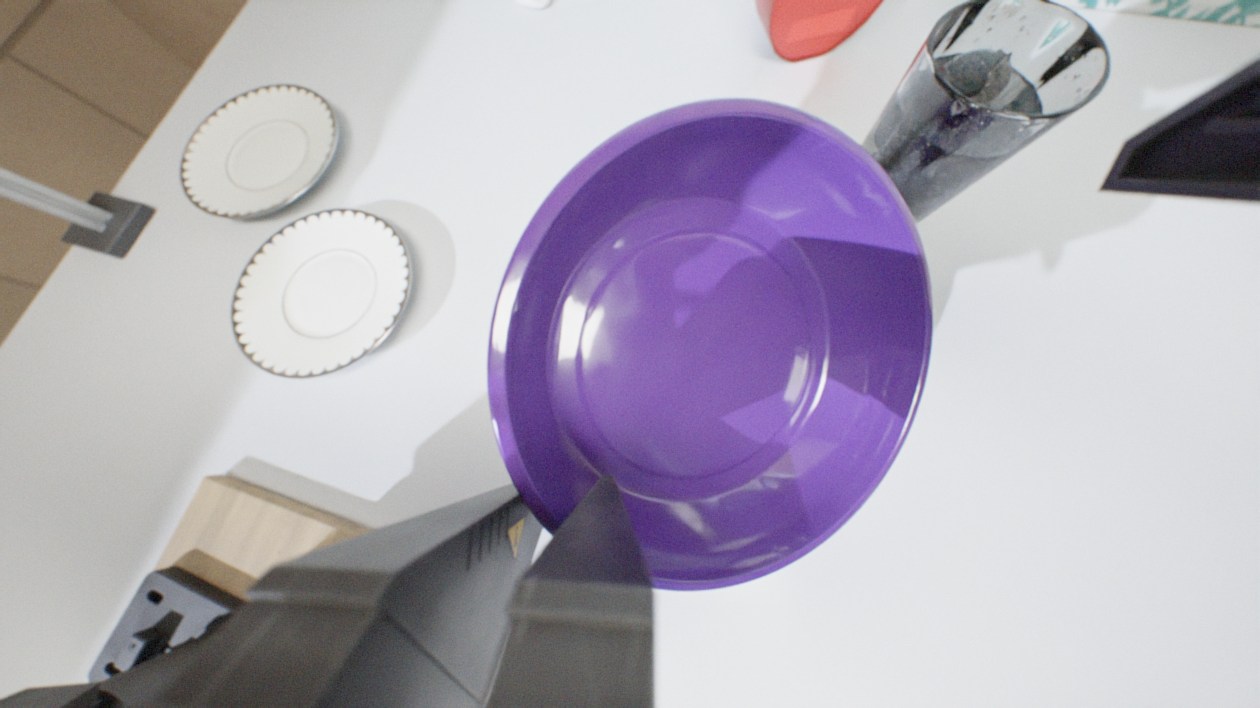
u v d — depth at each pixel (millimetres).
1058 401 233
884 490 228
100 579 251
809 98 305
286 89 328
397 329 281
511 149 315
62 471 272
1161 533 212
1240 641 197
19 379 295
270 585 58
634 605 53
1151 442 224
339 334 271
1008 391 237
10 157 623
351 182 319
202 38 693
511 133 320
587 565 62
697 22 335
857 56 312
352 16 372
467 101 333
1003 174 275
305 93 325
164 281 308
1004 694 199
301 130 325
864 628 211
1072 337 242
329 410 269
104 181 724
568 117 319
